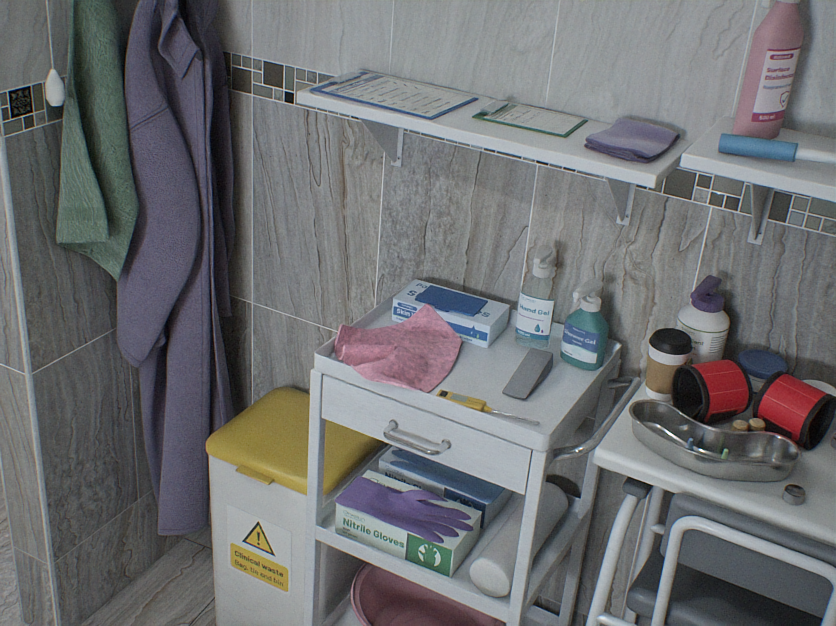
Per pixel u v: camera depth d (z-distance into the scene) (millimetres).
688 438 1528
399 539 1817
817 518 1401
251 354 2291
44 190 1816
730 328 1722
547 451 1552
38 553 2127
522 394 1667
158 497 2353
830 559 1357
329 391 1710
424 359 1729
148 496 2356
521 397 1663
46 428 1993
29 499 2066
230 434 2049
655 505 1842
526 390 1674
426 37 1789
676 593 1592
